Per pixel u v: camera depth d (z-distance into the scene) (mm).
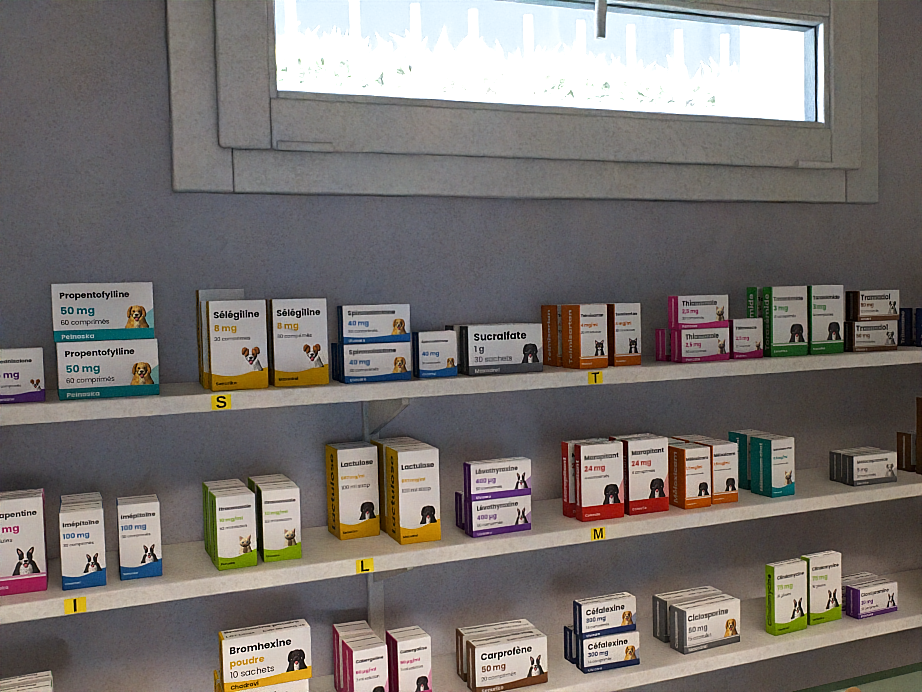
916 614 1630
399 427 1481
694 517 1442
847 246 1814
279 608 1419
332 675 1431
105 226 1307
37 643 1294
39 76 1269
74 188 1290
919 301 1890
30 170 1269
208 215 1359
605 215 1608
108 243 1309
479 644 1354
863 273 1831
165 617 1357
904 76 1853
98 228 1304
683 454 1464
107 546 1323
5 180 1258
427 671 1324
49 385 1287
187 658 1371
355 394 1231
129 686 1341
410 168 1439
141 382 1157
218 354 1190
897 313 1621
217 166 1330
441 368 1316
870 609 1622
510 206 1540
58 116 1279
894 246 1859
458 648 1411
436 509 1318
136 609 1341
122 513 1164
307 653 1247
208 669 1383
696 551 1706
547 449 1582
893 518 1884
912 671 1919
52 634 1300
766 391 1752
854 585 1634
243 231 1379
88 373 1134
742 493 1573
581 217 1591
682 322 1458
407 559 1267
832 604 1607
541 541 1344
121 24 1305
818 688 1826
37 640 1293
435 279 1495
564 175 1540
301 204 1410
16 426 1274
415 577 1501
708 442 1524
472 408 1528
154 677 1354
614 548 1639
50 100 1275
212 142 1326
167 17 1300
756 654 1497
